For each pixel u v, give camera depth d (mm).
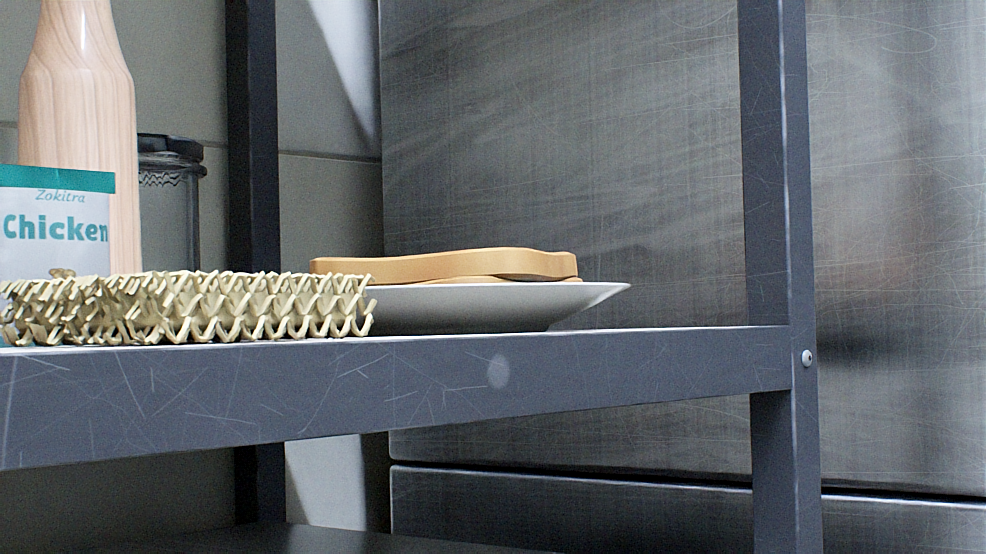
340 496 1024
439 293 571
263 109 936
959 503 718
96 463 872
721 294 810
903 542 736
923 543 729
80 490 863
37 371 366
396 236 985
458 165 946
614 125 861
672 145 833
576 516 878
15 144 839
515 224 913
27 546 834
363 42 1060
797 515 661
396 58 986
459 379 487
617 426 858
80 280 463
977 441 710
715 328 613
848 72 758
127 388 386
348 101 1046
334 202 1031
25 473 835
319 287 486
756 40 676
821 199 769
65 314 464
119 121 592
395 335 608
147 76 912
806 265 676
